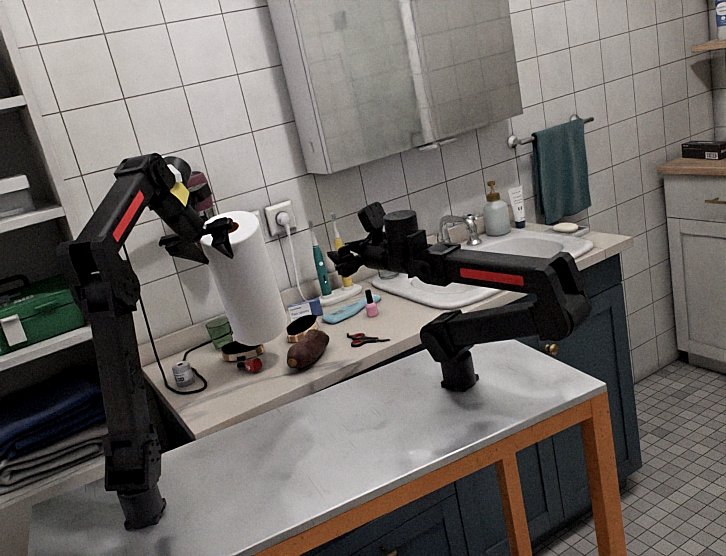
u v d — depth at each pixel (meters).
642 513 2.125
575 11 2.373
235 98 1.830
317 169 1.896
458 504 1.823
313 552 1.621
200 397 1.540
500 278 1.125
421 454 1.111
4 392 1.643
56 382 1.614
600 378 2.035
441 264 1.195
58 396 1.542
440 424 1.184
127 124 1.705
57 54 1.608
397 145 1.920
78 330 1.461
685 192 2.592
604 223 2.604
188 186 1.702
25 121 1.469
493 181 2.151
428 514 1.771
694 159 2.619
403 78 1.897
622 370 2.066
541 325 1.082
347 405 1.322
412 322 1.688
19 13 1.559
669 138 2.712
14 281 1.617
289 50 1.811
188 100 1.770
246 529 1.025
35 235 1.624
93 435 1.500
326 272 1.943
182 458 1.267
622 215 2.646
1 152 1.565
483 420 1.167
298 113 1.886
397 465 1.096
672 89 2.677
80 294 1.073
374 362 1.571
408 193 2.146
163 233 1.789
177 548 1.018
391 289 1.913
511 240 2.123
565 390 1.203
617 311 2.015
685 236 2.662
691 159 2.629
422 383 1.341
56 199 1.444
